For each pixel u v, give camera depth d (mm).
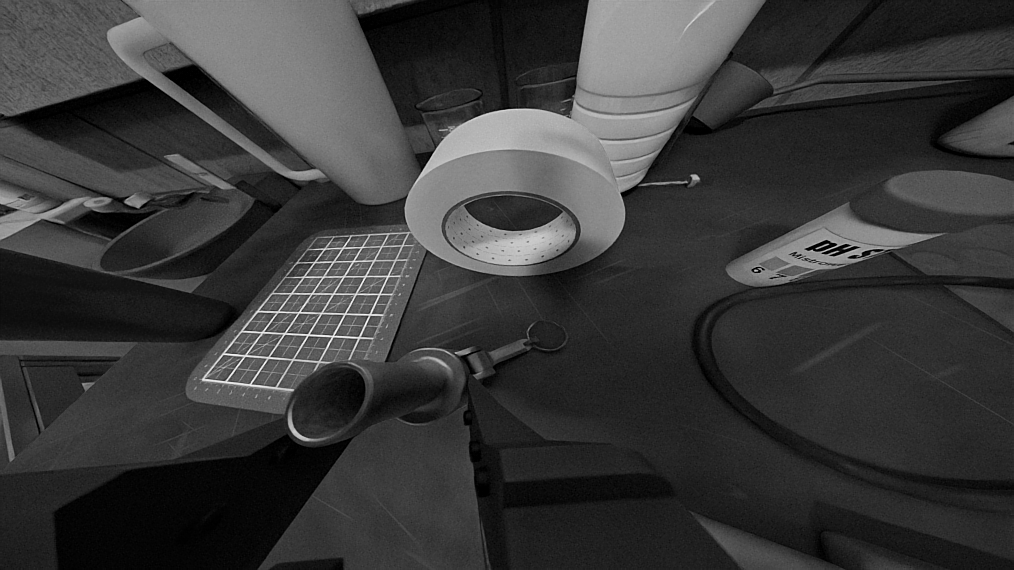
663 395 117
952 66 261
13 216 551
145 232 433
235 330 192
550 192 88
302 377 155
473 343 151
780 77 280
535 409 122
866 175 181
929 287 126
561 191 87
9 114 326
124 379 184
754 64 270
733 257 157
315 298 199
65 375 295
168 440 147
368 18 256
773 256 122
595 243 121
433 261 206
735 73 202
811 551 81
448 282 187
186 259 343
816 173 191
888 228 85
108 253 382
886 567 68
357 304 187
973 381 101
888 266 136
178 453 140
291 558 103
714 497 93
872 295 128
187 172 510
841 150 203
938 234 82
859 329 119
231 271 251
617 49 107
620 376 125
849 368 110
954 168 171
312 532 108
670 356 127
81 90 287
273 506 54
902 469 89
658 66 107
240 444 53
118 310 144
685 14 90
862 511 85
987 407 95
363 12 204
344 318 180
